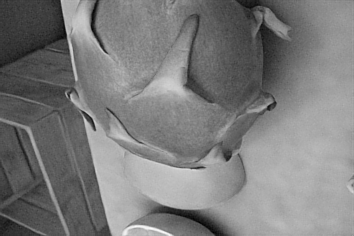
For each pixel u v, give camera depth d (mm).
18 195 1478
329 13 186
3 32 1305
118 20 156
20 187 1488
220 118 170
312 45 199
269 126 240
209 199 263
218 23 156
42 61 1298
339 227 257
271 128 240
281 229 284
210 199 263
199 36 154
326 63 201
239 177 265
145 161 261
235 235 311
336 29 189
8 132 1374
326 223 261
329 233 265
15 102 1096
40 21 1408
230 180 260
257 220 290
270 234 292
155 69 157
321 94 212
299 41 202
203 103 162
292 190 259
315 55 202
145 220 305
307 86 214
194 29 152
